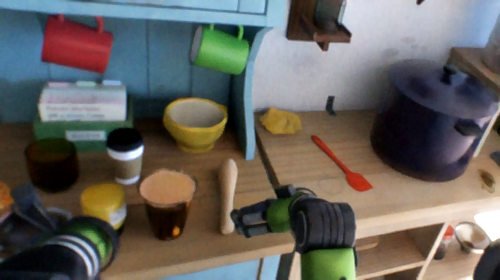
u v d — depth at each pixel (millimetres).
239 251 848
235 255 844
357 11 1184
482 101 1114
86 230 469
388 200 1073
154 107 1086
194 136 982
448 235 1474
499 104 1157
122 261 772
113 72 994
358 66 1298
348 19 1187
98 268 454
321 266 594
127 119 1004
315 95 1297
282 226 717
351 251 627
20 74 919
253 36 926
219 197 946
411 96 1066
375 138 1209
